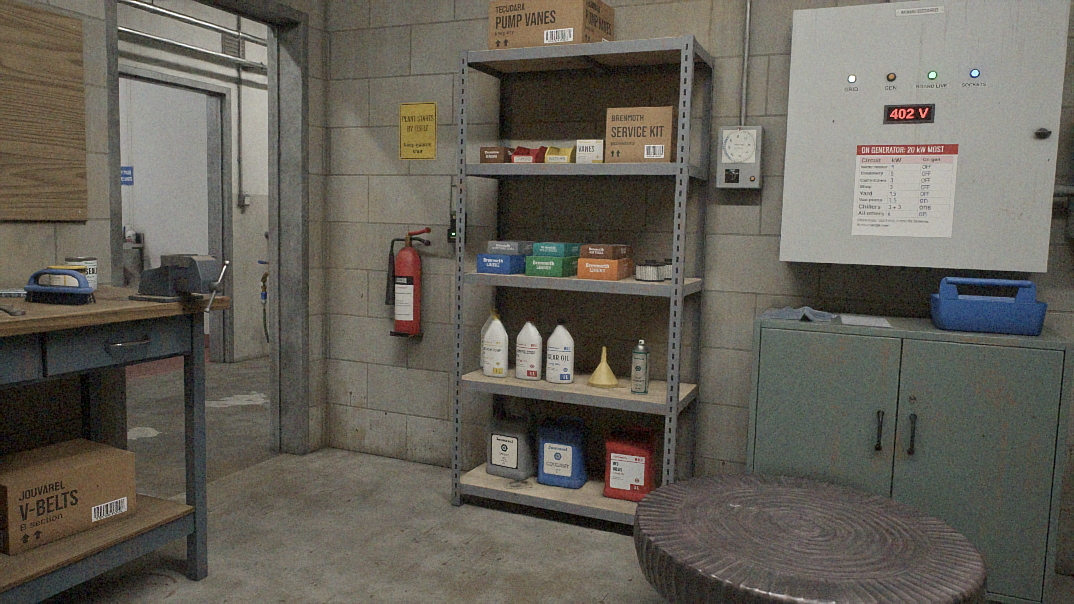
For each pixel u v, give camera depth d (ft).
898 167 8.391
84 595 7.658
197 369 7.826
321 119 12.157
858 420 8.129
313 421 12.435
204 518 8.033
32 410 8.190
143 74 16.697
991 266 8.115
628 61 9.919
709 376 10.118
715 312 10.023
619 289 9.146
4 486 6.637
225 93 18.827
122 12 16.145
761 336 8.462
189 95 21.170
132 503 7.641
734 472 10.083
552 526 9.685
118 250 9.011
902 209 8.407
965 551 6.525
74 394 8.618
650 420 10.485
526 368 10.139
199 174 21.244
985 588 6.121
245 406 15.219
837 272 9.395
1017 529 7.619
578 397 9.461
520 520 9.850
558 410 11.020
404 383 12.034
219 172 19.072
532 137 10.859
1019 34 7.860
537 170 9.449
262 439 13.062
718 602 5.929
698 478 8.255
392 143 11.787
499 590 7.985
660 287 8.946
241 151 19.307
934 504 7.899
